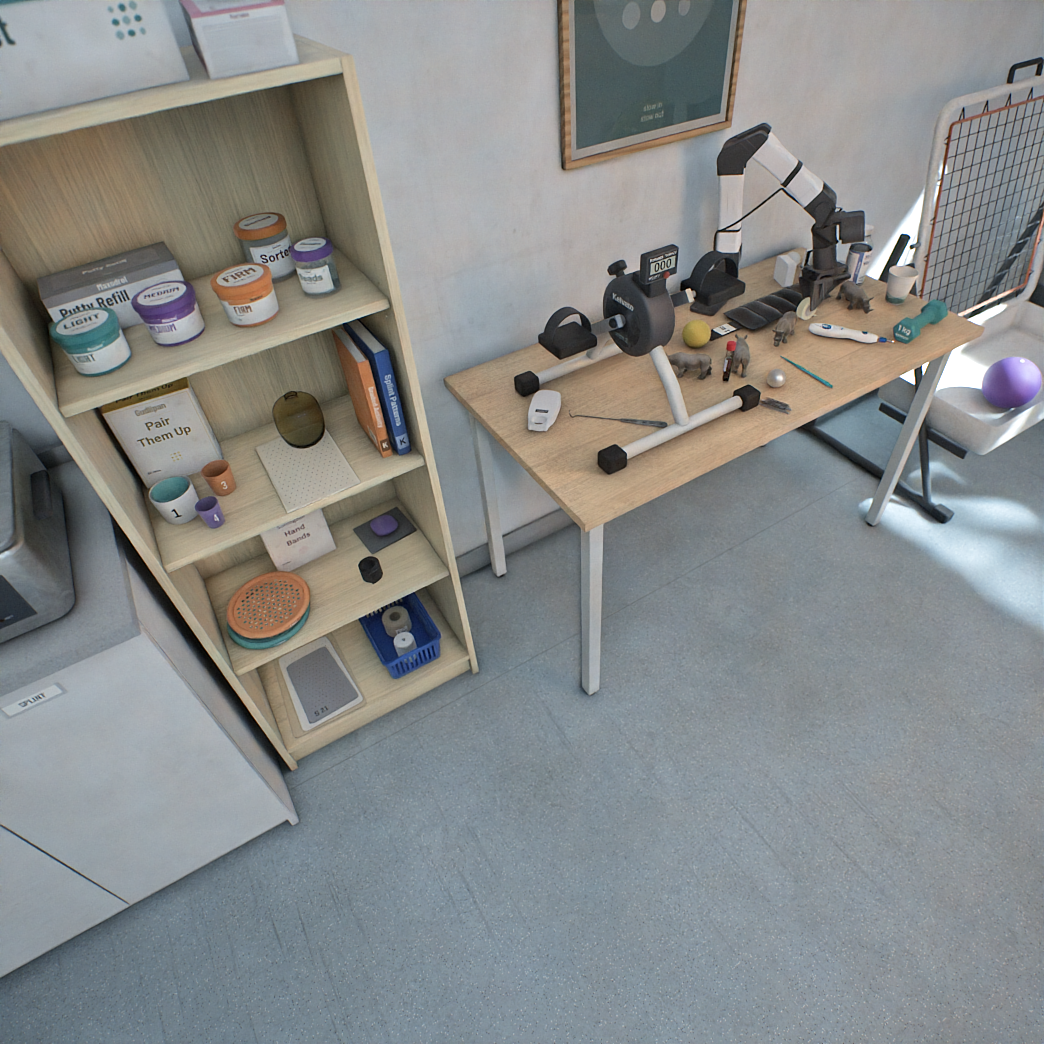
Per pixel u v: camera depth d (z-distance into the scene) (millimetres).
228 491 1330
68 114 766
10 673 962
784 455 2514
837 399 1525
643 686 1872
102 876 1361
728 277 1372
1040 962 1351
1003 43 2041
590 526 1312
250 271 1075
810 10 1614
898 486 2322
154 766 1251
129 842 1342
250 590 1597
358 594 1588
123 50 790
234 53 827
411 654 1777
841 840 1550
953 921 1416
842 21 1682
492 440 1923
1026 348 2439
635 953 1418
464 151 1390
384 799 1691
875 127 1971
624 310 1390
